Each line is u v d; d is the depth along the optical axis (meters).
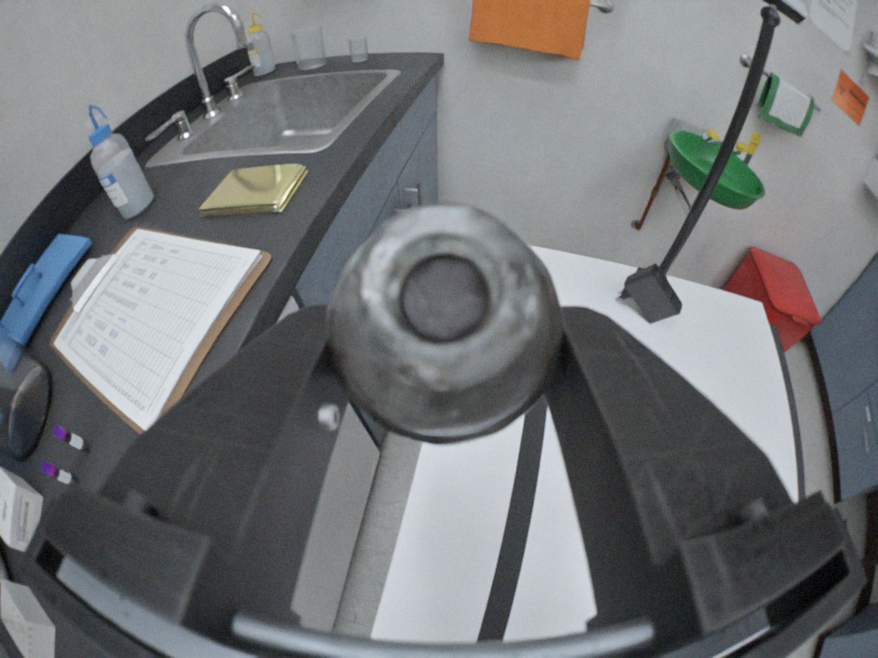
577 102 0.864
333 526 0.677
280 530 0.052
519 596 0.314
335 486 0.667
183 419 0.058
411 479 1.079
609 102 0.832
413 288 0.052
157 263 0.361
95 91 0.414
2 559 0.116
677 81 0.696
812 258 0.921
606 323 0.086
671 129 0.808
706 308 0.525
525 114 0.944
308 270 0.455
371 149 0.514
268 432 0.057
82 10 0.247
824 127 0.521
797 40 0.369
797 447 0.364
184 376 0.277
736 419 0.407
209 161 0.512
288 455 0.059
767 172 0.776
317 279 0.485
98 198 0.510
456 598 0.316
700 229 1.071
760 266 0.931
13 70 0.165
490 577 0.329
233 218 0.406
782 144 0.670
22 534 0.138
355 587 0.880
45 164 0.361
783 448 0.367
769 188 0.815
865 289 0.774
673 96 0.739
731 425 0.053
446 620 0.301
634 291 0.492
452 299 0.052
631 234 1.197
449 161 1.147
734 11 0.433
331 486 0.644
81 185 0.463
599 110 0.863
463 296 0.052
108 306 0.326
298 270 0.383
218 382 0.068
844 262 0.833
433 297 0.052
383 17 0.759
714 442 0.050
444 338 0.051
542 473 0.394
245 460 0.051
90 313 0.321
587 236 1.266
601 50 0.710
